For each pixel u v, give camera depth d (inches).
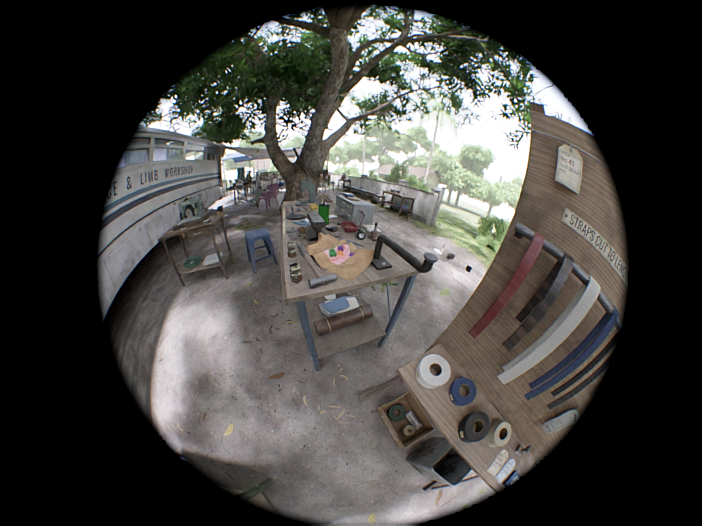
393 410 26.87
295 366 34.65
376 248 23.54
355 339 36.06
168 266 49.02
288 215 39.44
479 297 15.24
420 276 81.26
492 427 7.70
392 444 19.39
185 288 43.02
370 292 65.61
